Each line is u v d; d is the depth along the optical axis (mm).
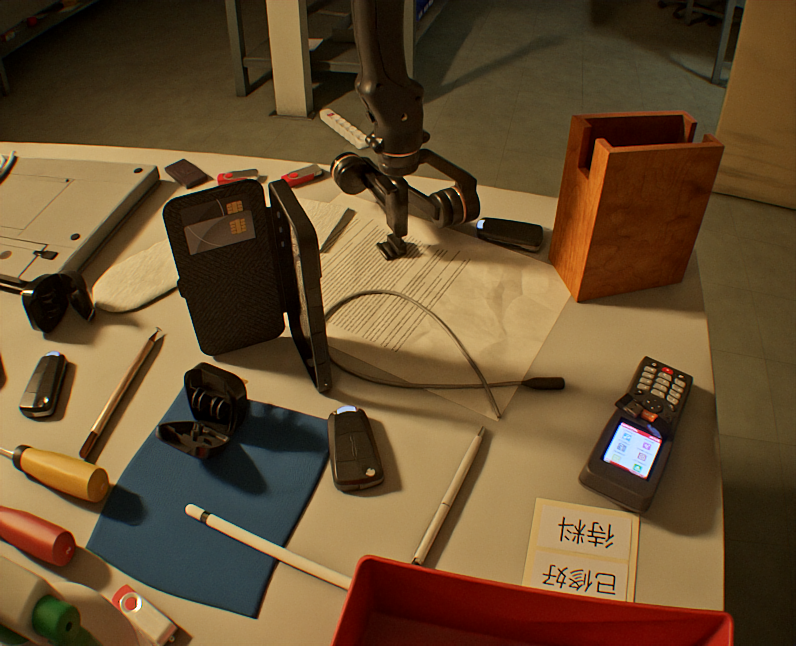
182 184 773
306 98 2568
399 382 543
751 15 1744
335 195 753
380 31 489
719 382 1576
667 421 475
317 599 407
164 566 418
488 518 454
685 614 308
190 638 380
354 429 495
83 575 407
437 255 670
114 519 443
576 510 455
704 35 3734
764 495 1317
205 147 2462
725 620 303
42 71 3331
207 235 482
